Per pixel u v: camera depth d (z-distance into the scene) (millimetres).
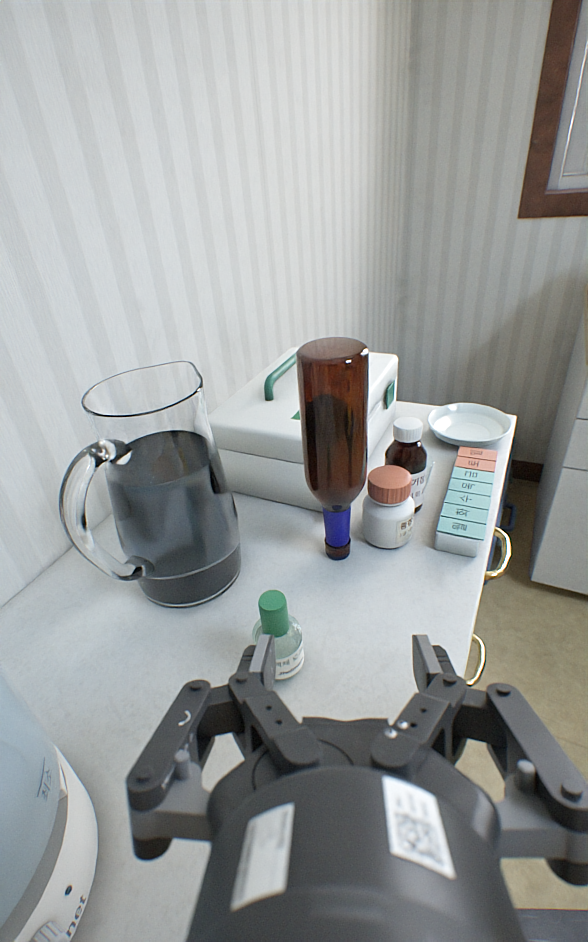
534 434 1725
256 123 751
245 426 565
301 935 80
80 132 487
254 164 766
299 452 542
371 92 1138
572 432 1096
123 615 476
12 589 513
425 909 84
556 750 150
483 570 479
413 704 169
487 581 1423
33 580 531
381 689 386
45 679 424
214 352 762
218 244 721
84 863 283
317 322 1099
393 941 78
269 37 741
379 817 101
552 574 1318
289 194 882
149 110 560
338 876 89
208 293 721
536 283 1477
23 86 430
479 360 1675
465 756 1045
